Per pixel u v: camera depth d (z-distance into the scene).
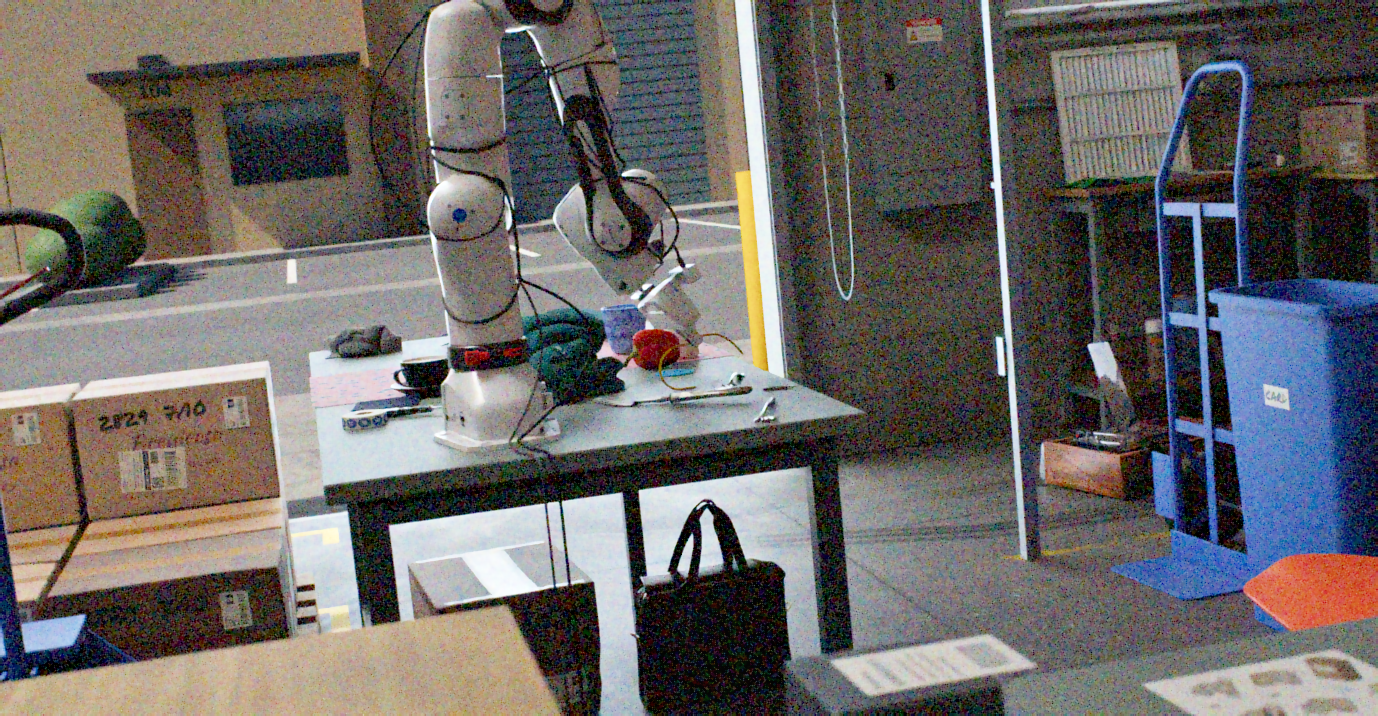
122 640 3.370
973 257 6.145
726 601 3.601
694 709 3.580
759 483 5.795
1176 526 4.370
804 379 6.011
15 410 3.977
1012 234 4.381
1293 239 6.337
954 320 6.155
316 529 5.734
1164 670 1.268
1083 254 6.243
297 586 4.451
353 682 1.034
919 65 5.906
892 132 5.911
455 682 1.015
